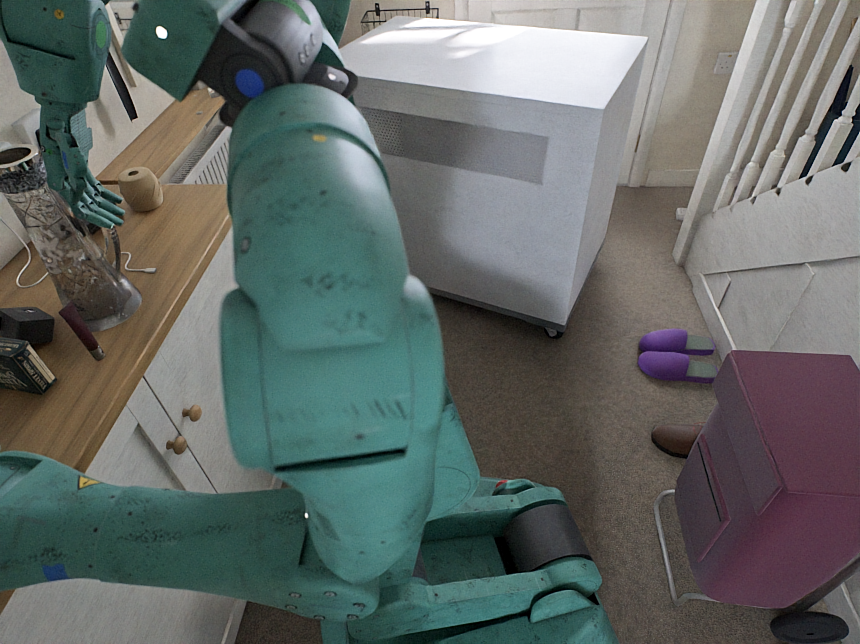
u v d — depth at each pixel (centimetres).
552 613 104.4
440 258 204.8
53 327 93.1
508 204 175.3
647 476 167.6
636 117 265.0
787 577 115.0
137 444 93.2
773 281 168.1
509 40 186.4
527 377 198.6
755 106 180.8
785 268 161.7
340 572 40.2
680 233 235.8
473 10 238.5
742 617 138.2
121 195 129.6
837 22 142.3
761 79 183.5
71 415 81.9
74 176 65.1
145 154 145.0
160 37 33.0
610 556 150.8
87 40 59.6
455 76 165.0
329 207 26.0
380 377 25.1
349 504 31.1
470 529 115.4
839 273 137.9
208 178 178.9
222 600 126.4
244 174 29.9
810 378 110.4
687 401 187.1
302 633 140.9
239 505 46.6
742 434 108.5
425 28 201.5
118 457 87.1
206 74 35.0
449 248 199.4
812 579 114.5
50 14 58.0
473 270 201.0
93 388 85.6
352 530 34.0
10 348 80.2
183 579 44.6
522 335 214.1
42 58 60.3
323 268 24.5
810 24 153.0
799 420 103.4
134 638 93.6
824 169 146.4
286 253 24.8
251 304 25.4
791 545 106.2
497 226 183.0
